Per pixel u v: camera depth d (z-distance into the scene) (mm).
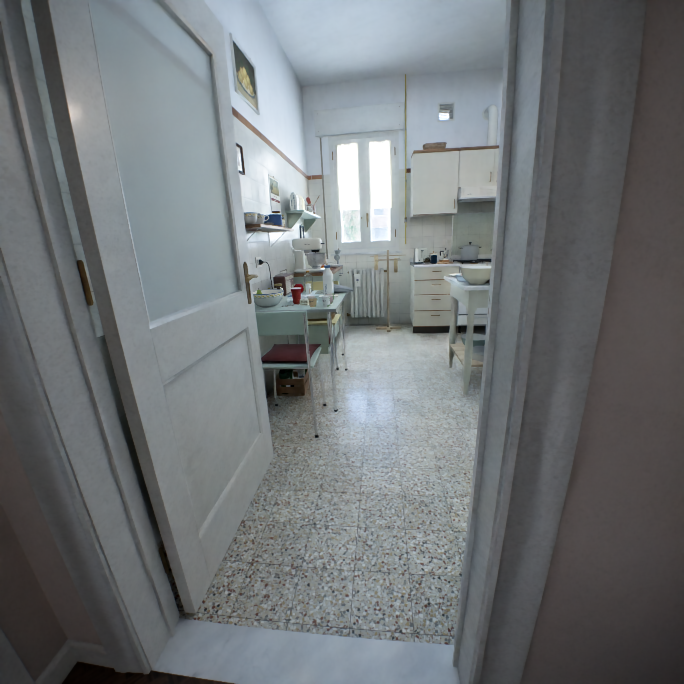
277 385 2621
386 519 1411
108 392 794
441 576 1150
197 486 1096
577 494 574
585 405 523
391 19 2817
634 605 638
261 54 2591
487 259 4201
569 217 435
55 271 657
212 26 1194
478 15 2785
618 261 454
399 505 1484
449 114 4145
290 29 2893
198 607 1066
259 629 1008
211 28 1187
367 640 966
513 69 474
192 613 1060
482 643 700
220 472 1257
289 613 1053
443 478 1639
